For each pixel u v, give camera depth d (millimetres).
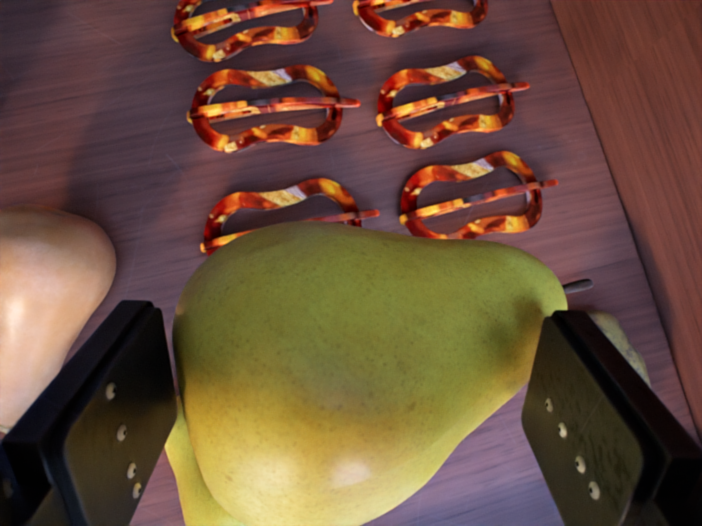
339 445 73
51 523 63
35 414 65
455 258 103
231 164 302
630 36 283
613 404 71
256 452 74
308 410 73
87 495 69
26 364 235
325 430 73
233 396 75
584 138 327
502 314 98
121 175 294
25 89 299
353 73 320
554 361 91
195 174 298
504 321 98
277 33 307
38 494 62
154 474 266
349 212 296
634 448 65
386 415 76
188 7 307
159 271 286
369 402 75
